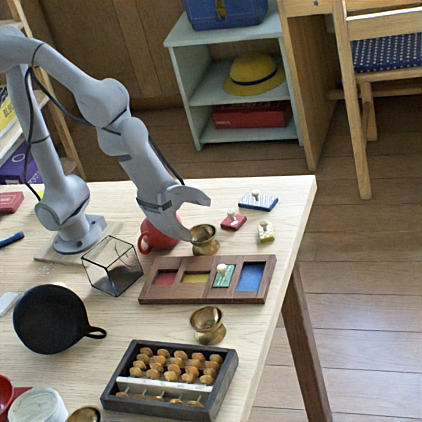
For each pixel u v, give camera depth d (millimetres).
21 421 1417
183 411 1364
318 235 2916
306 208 1792
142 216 1888
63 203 1757
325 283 2711
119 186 2013
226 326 1540
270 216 1780
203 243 1694
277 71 3422
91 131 3909
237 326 1534
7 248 1907
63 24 3800
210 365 1433
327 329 2545
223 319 1557
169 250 1764
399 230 2841
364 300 2609
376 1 2749
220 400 1386
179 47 3351
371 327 2512
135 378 1487
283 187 1855
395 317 2523
